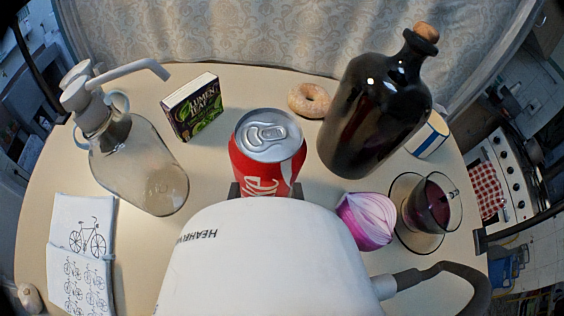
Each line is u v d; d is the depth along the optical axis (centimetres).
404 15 23.0
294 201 6.3
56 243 10.2
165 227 18.1
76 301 7.5
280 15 27.1
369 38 28.7
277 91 32.8
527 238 42.2
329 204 23.3
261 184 12.8
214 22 27.7
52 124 90.2
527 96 46.7
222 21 27.3
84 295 8.9
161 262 16.0
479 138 68.6
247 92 31.4
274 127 12.9
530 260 33.5
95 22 17.9
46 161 15.3
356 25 27.1
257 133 12.5
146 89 28.6
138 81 29.6
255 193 14.8
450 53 26.2
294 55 34.9
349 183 25.4
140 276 14.3
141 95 27.6
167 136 24.2
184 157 23.1
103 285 10.7
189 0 22.0
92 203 15.5
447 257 21.3
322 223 5.6
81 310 7.2
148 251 16.1
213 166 23.3
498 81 66.1
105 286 10.8
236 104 29.5
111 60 29.5
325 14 25.6
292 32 30.3
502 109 51.3
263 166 11.6
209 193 21.4
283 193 16.0
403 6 21.5
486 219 53.0
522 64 43.5
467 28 19.2
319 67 36.4
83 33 17.5
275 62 36.9
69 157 17.9
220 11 25.4
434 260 20.9
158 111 26.3
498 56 18.0
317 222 5.5
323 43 31.1
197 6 23.8
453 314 15.9
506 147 47.3
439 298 17.6
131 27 23.6
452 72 29.8
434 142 25.9
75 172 17.3
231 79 32.8
